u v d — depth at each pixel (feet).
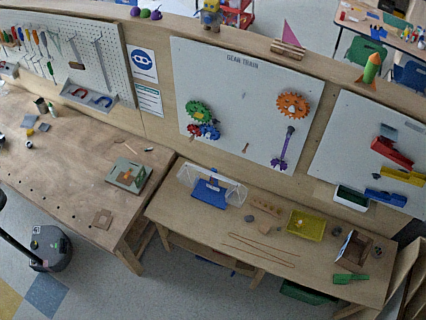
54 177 5.900
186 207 5.734
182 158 6.311
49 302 6.765
